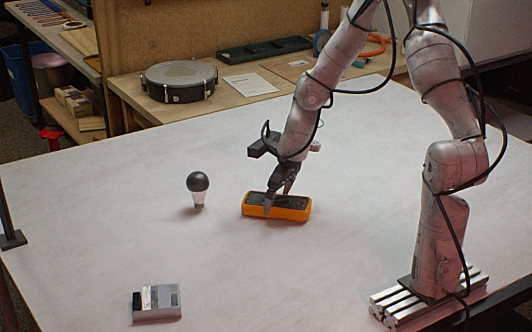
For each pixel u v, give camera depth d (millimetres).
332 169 1900
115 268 1498
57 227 1633
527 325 2256
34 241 1581
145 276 1475
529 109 4364
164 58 2666
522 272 1506
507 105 4414
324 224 1660
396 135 2092
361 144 2036
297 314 1376
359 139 2065
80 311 1374
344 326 1347
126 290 1433
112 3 2432
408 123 2168
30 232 1613
